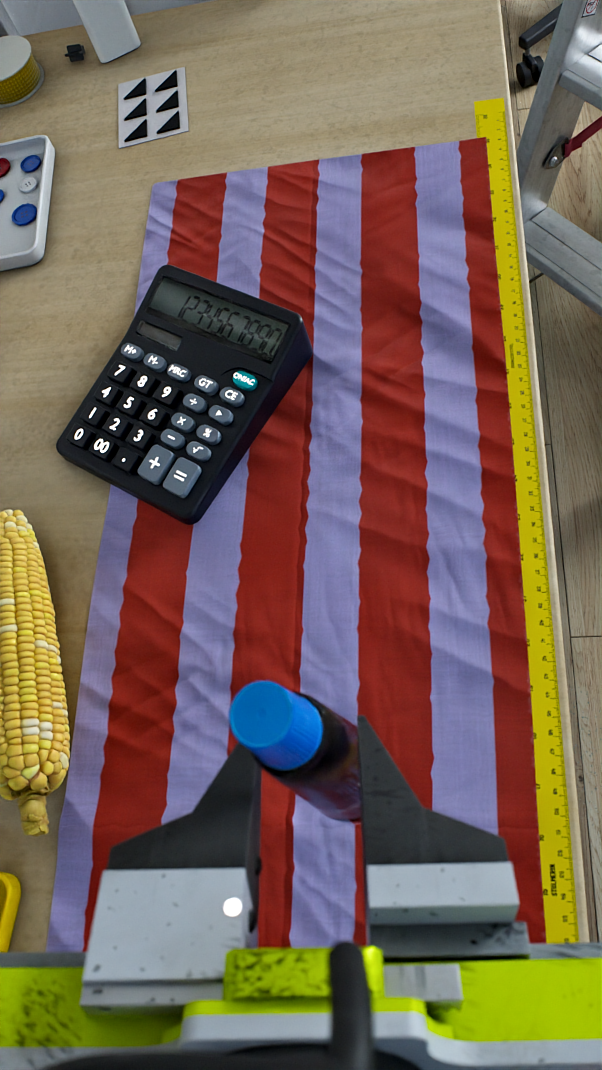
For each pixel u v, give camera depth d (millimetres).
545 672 442
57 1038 194
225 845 220
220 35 706
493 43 639
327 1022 175
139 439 525
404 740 442
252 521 512
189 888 209
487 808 419
